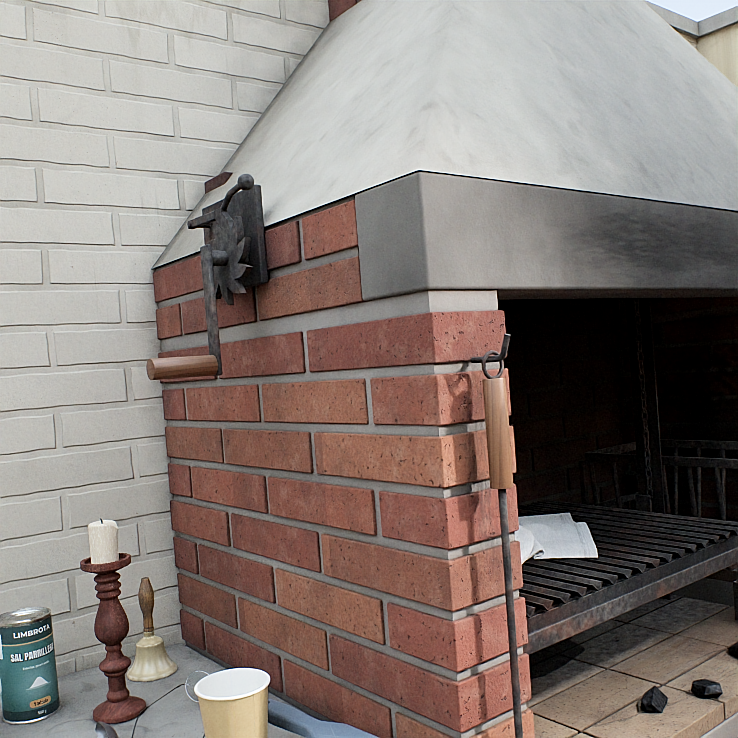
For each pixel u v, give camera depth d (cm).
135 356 142.0
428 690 89.4
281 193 115.4
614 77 131.7
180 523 141.1
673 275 114.8
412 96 101.3
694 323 197.0
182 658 135.8
